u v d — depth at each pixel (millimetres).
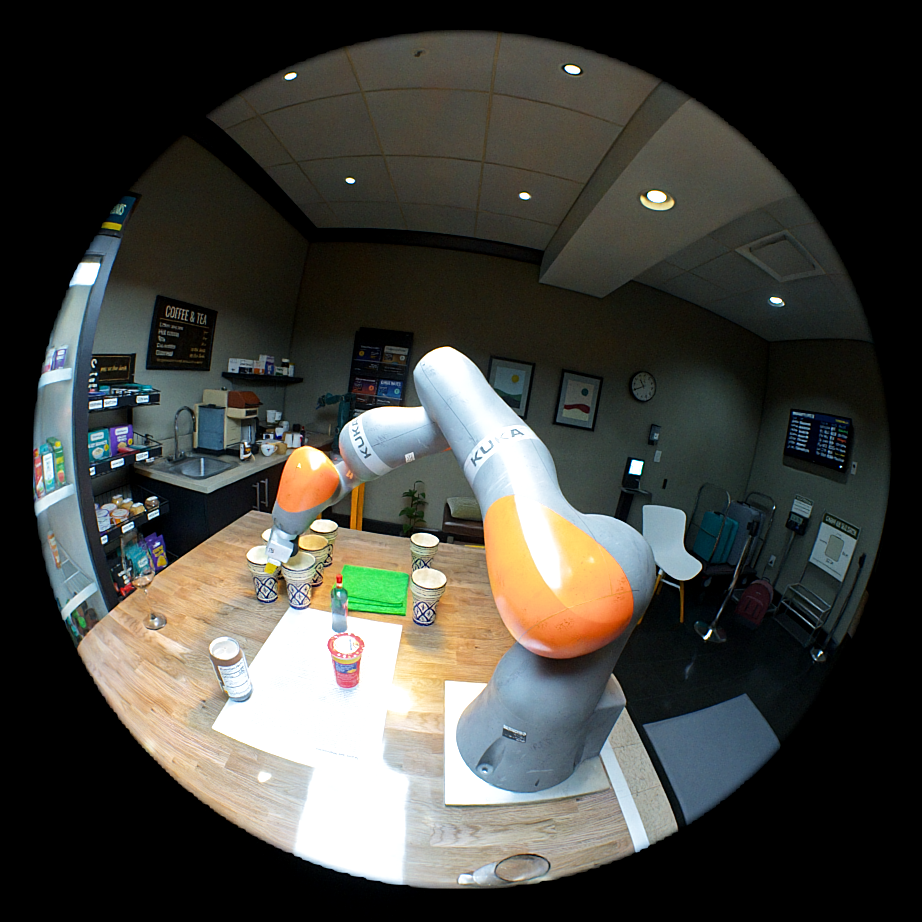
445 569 1077
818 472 2025
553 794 337
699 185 864
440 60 623
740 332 2760
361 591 845
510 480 422
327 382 2852
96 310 410
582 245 1837
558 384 2884
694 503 3137
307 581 719
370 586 878
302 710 451
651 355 2829
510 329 2784
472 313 2753
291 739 381
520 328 2783
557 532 339
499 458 457
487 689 448
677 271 2199
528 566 323
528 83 746
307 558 770
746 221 1143
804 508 2121
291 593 712
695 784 702
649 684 1510
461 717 485
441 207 2065
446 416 526
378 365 2817
